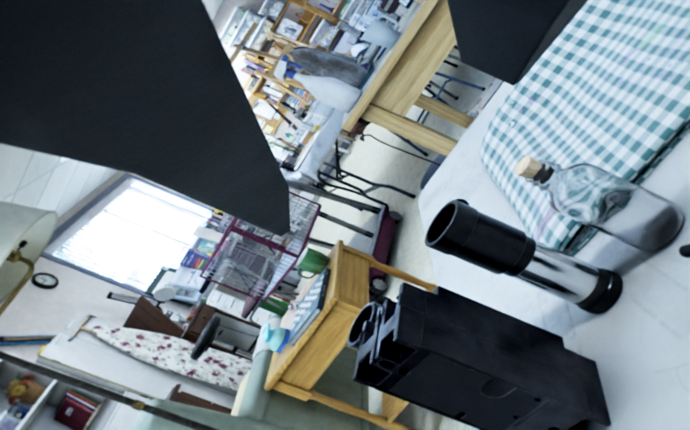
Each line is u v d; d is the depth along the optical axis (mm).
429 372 346
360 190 4440
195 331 4813
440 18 1893
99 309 5387
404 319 347
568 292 405
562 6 77
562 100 642
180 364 4470
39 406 3990
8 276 1823
